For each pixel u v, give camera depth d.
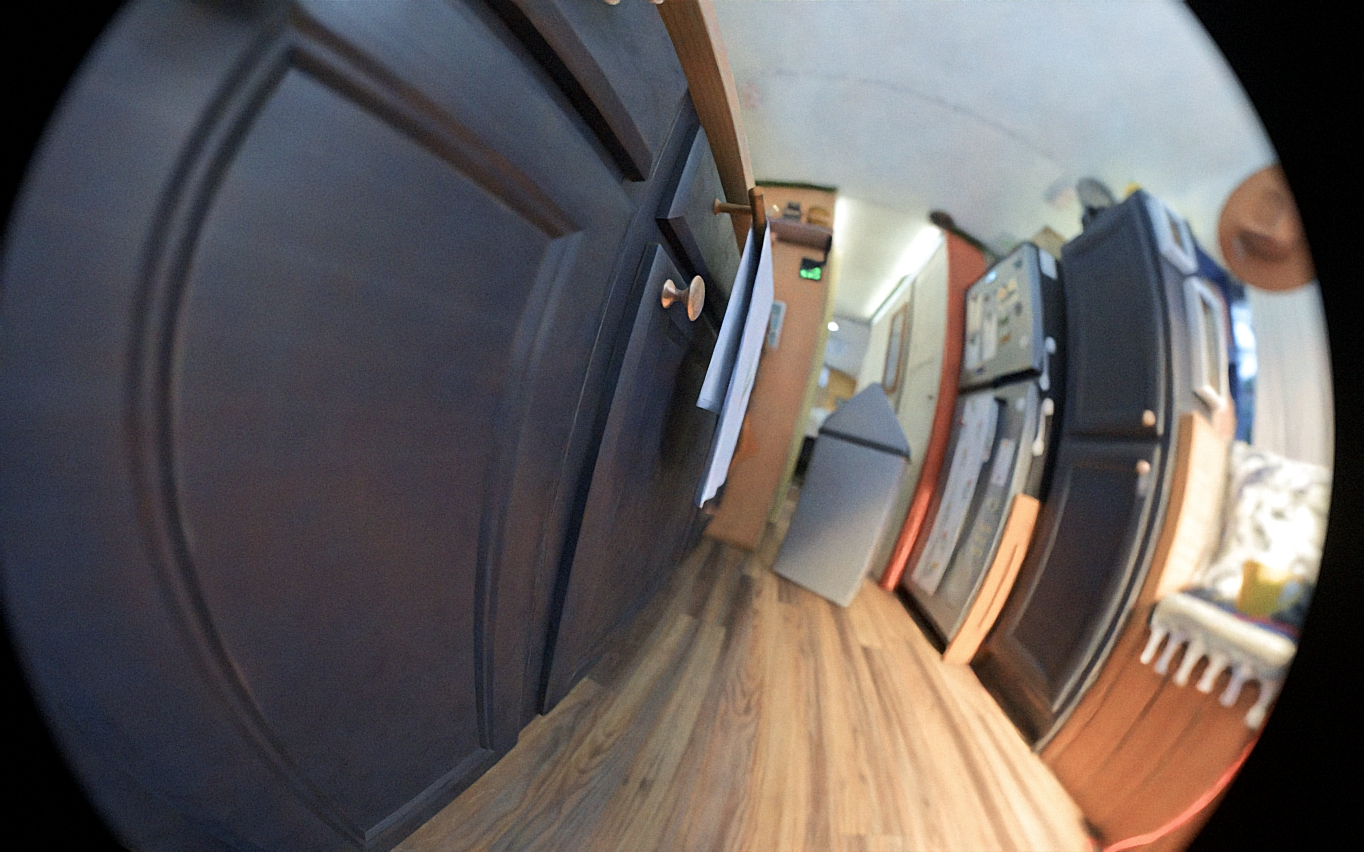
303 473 0.067
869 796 0.231
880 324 2.424
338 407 0.078
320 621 0.070
